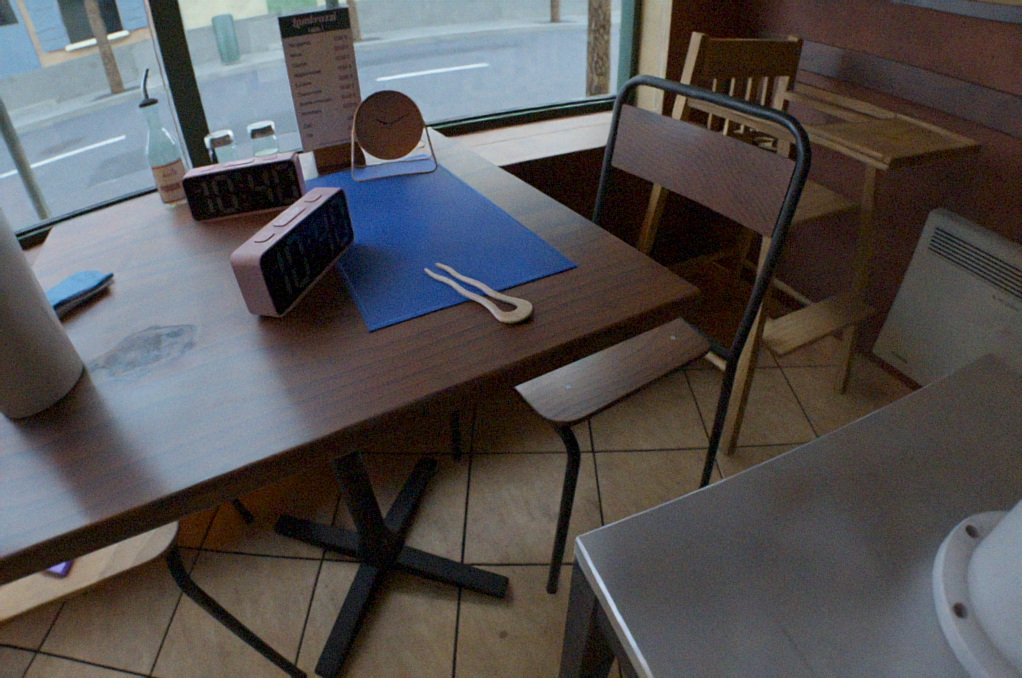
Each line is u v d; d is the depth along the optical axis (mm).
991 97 887
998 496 261
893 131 898
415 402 383
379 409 377
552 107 1433
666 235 1754
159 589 974
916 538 247
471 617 959
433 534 1108
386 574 1031
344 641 882
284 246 463
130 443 348
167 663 848
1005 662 180
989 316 984
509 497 1184
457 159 811
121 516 298
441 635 929
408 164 797
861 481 281
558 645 911
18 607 495
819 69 1238
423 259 550
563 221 619
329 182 750
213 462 336
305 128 773
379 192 708
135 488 316
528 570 1037
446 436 1336
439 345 435
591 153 1220
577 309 472
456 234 595
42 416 368
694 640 218
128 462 334
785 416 1353
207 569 1022
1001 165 928
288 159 641
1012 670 177
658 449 1286
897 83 1067
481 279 515
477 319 463
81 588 527
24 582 522
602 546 260
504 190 701
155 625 908
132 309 495
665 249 1790
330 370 412
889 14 1024
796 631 216
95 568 550
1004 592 184
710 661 209
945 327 1091
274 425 365
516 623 948
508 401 1433
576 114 1468
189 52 923
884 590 226
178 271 556
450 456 1283
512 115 1375
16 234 915
